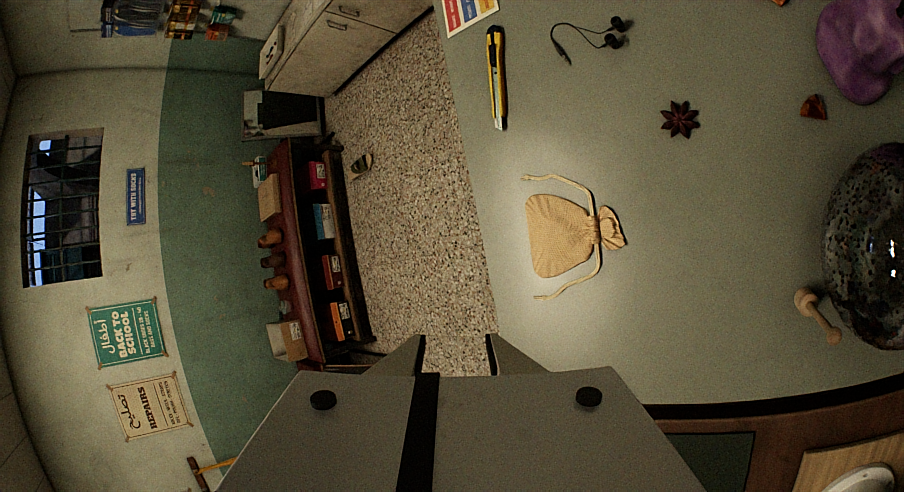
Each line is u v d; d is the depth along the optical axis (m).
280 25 1.488
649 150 0.288
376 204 1.890
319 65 1.649
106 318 1.169
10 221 0.696
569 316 0.363
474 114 0.420
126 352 1.224
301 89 1.840
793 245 0.204
